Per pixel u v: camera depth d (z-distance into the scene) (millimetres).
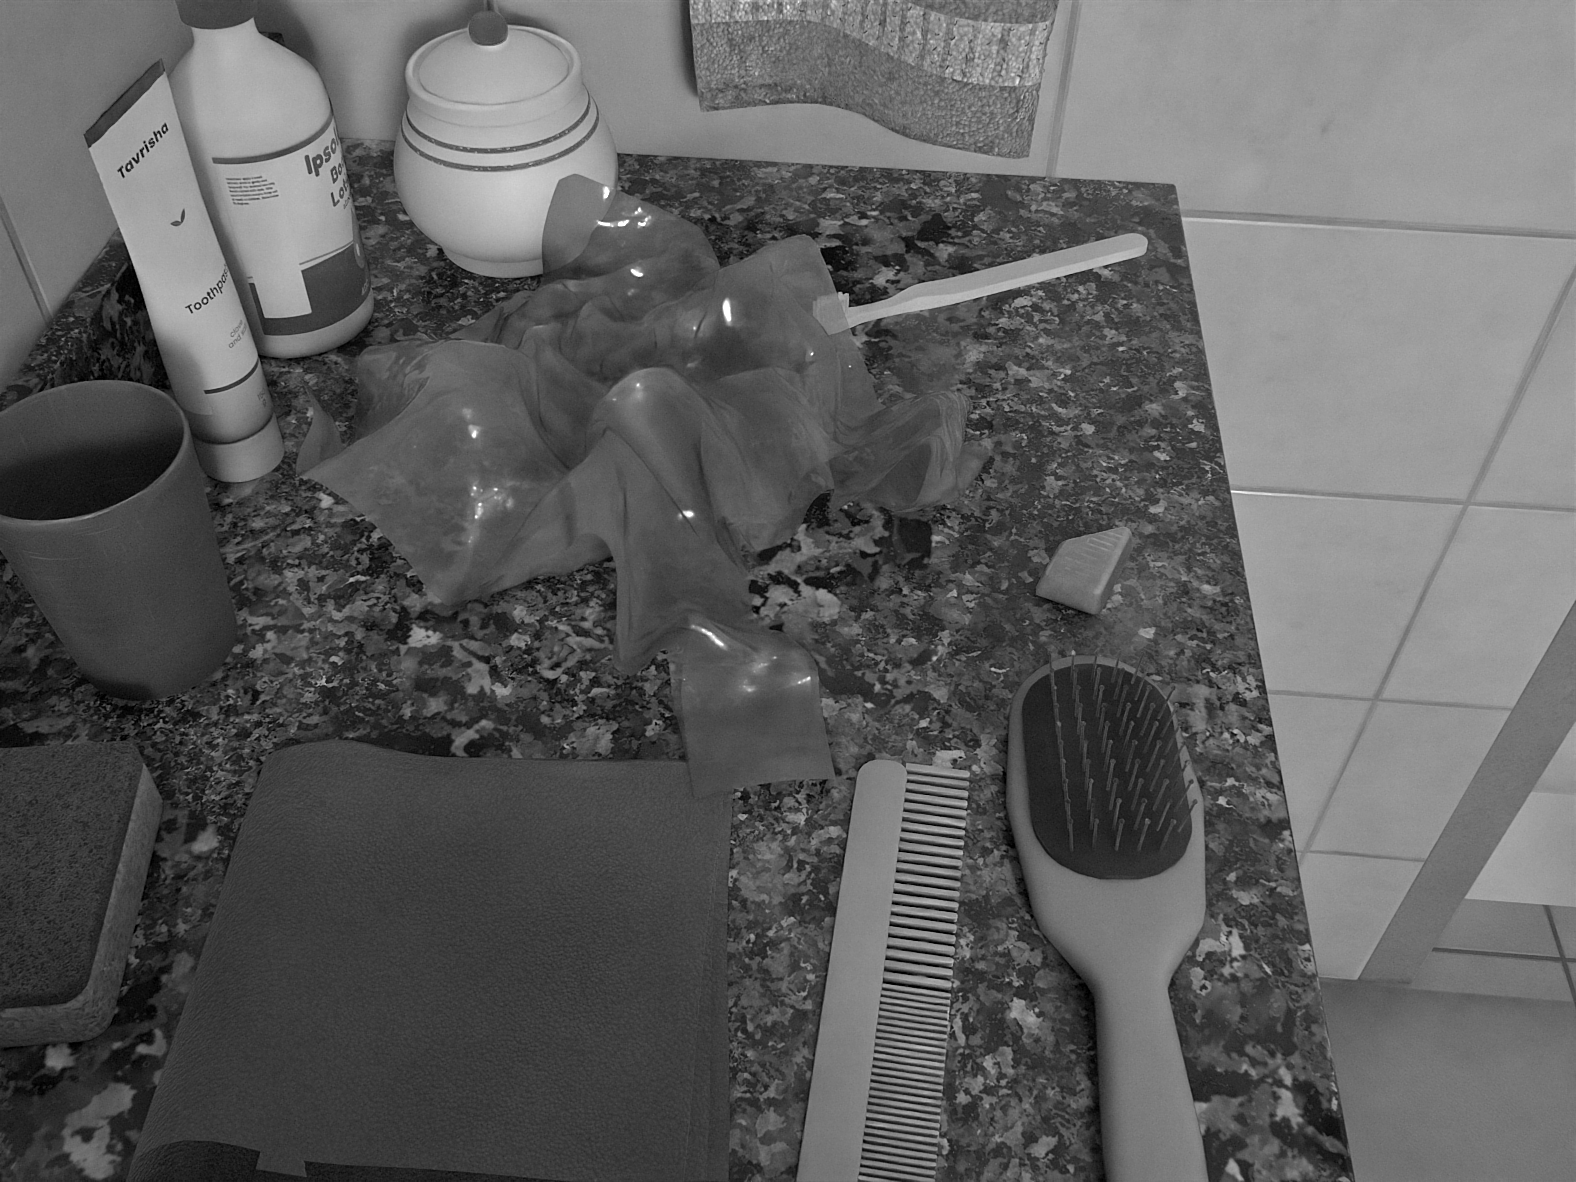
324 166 647
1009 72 689
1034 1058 464
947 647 581
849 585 604
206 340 588
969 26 675
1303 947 493
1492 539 988
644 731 551
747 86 747
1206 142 801
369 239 770
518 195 698
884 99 719
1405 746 1147
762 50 731
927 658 577
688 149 829
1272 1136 448
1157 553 619
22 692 560
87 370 623
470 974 475
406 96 820
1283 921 499
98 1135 443
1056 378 698
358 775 515
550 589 600
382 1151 433
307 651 576
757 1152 443
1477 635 1054
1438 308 863
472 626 586
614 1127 439
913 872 509
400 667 571
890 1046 464
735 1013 473
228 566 606
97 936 458
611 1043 457
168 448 542
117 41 658
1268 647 1080
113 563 500
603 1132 438
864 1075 455
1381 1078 1330
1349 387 909
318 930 475
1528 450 932
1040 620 592
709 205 796
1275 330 883
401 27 791
